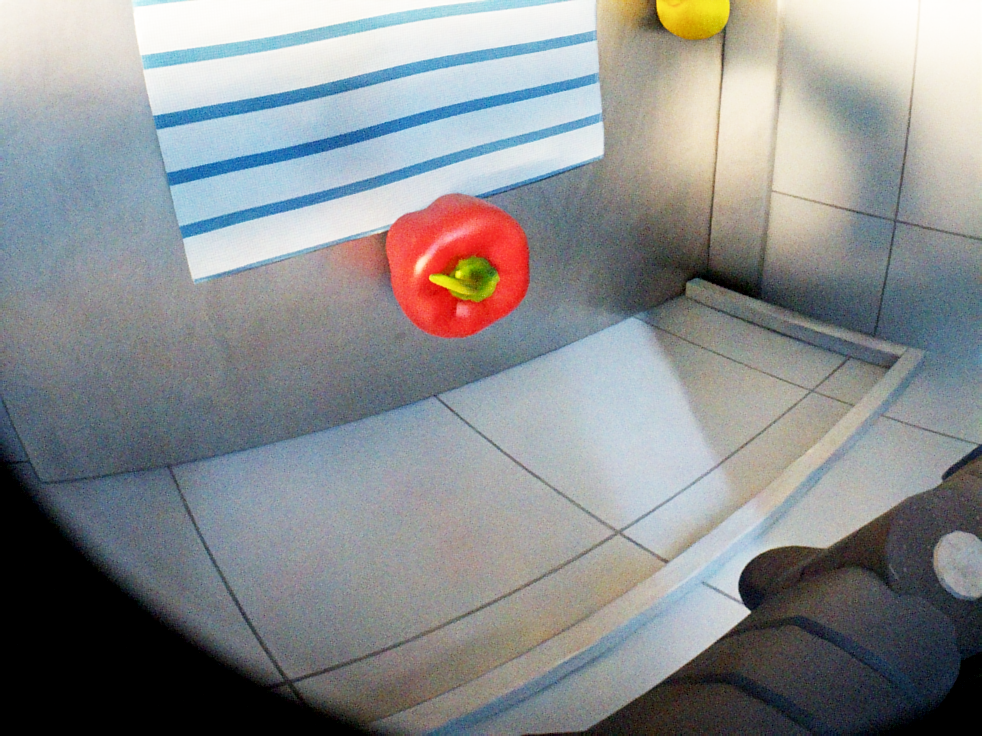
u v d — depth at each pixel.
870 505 0.302
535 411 0.406
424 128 0.394
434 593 0.229
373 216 0.371
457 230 0.341
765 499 0.301
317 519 0.264
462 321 0.343
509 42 0.436
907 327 0.492
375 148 0.371
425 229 0.341
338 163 0.354
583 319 0.504
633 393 0.436
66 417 0.221
